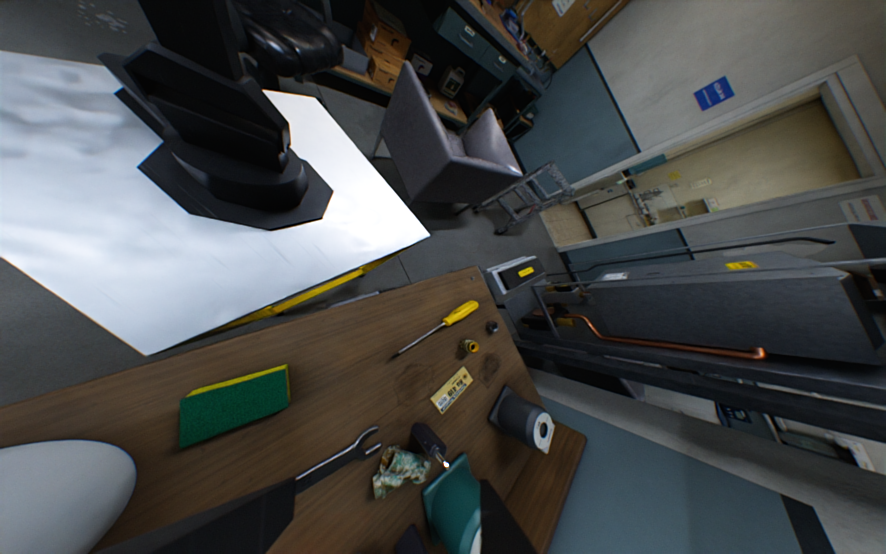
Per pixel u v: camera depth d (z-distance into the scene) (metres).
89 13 0.818
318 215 0.334
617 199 3.703
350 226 0.370
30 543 0.109
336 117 1.370
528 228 2.600
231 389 0.198
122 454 0.165
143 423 0.177
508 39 1.368
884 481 0.279
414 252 1.422
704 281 0.389
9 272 0.570
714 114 1.607
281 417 0.228
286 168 0.262
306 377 0.251
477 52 1.387
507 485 0.373
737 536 0.267
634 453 0.391
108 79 0.244
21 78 0.208
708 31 1.506
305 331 0.264
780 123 2.609
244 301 0.257
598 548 0.288
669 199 3.554
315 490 0.227
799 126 2.528
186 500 0.179
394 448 0.269
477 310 0.461
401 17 1.425
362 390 0.282
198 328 0.229
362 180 0.414
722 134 2.811
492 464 0.368
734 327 0.380
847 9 1.170
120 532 0.158
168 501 0.174
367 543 0.239
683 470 0.347
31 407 0.152
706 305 0.397
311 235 0.327
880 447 1.577
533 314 0.691
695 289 0.401
